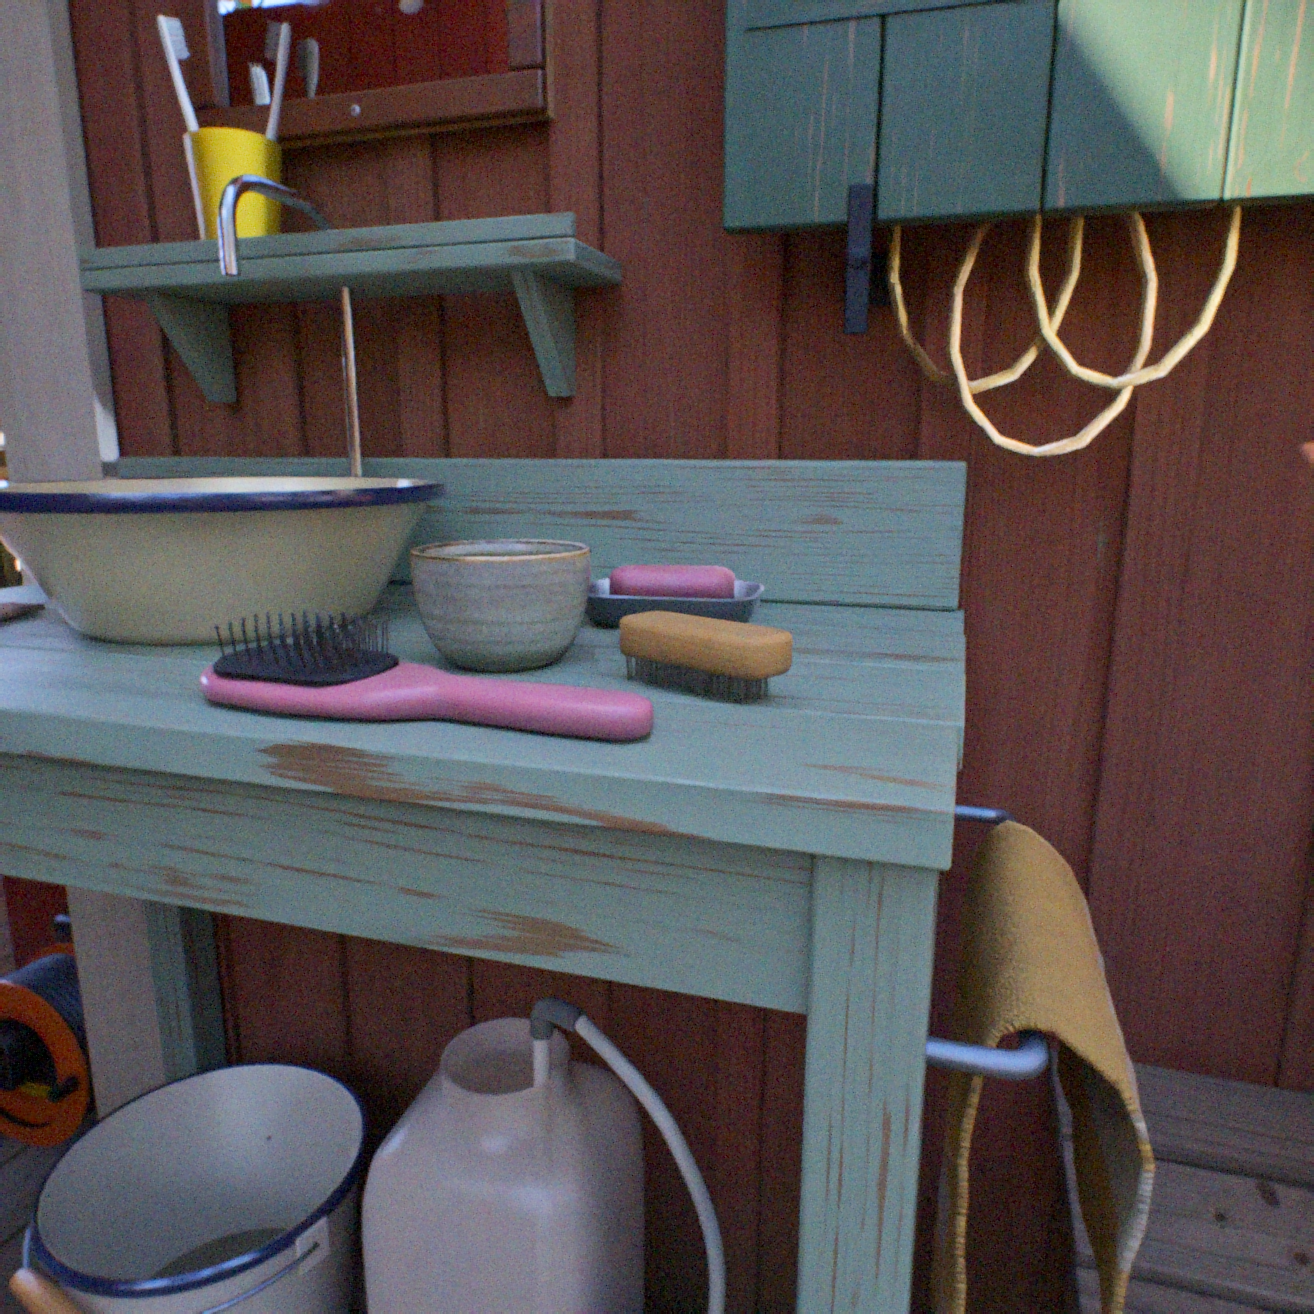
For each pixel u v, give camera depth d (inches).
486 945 16.55
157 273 30.42
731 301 29.14
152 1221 35.40
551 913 16.02
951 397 27.82
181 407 36.50
